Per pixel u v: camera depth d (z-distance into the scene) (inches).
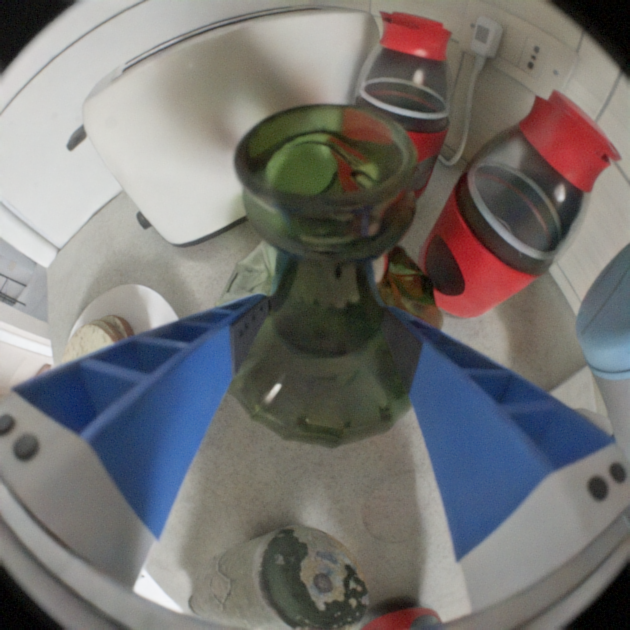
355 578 4.42
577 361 7.61
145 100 3.77
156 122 4.49
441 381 2.08
